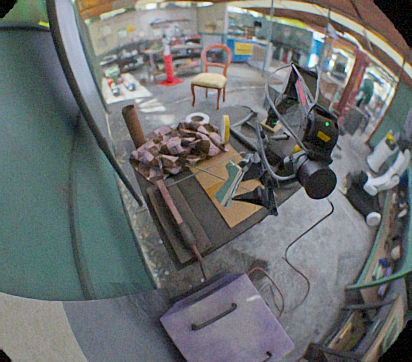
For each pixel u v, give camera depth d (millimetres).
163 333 421
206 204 489
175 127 648
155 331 384
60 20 208
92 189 698
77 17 786
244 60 4055
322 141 209
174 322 348
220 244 416
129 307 361
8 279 80
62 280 225
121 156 1666
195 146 545
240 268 997
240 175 326
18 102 201
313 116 201
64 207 385
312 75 262
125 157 1658
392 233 707
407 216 658
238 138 665
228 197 334
